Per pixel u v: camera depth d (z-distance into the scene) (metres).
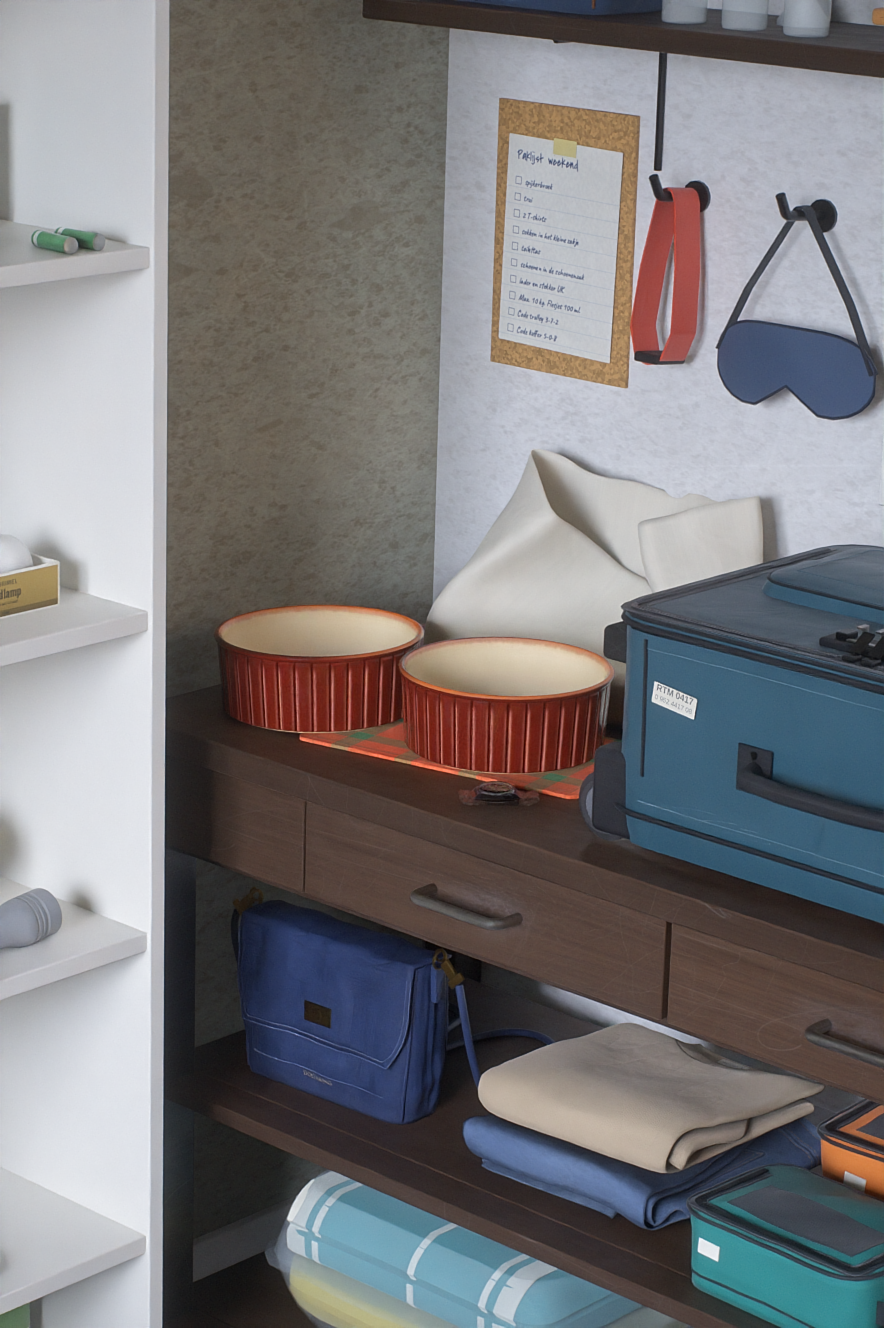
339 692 3.038
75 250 2.727
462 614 3.237
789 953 2.610
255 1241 3.493
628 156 3.202
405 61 3.298
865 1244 2.733
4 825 3.060
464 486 3.442
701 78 3.131
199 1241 3.431
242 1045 3.290
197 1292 3.333
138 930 2.952
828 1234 2.752
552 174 3.268
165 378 2.814
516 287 3.328
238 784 3.044
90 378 2.858
